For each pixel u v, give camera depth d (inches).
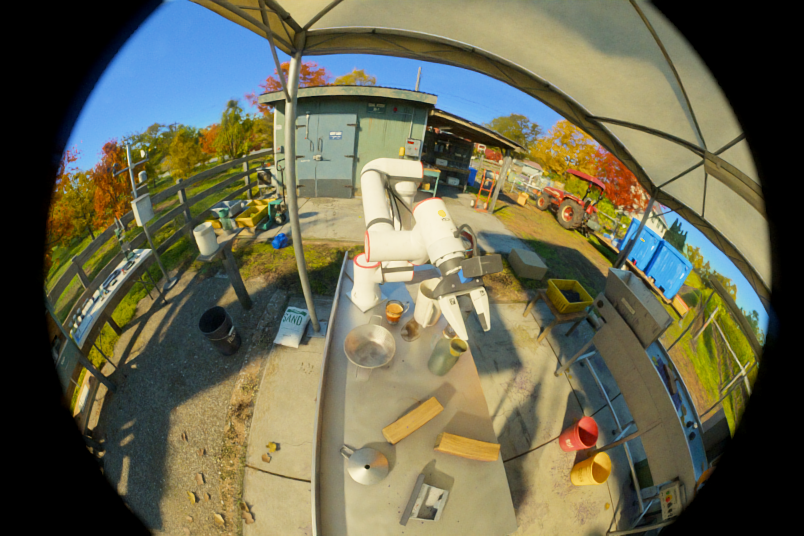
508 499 12.86
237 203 107.63
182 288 64.63
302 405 46.31
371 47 22.27
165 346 40.08
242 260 90.57
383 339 32.32
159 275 63.76
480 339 76.05
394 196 28.54
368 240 18.37
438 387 26.70
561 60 17.21
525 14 10.01
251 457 28.86
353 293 37.01
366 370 27.42
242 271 84.37
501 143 171.10
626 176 487.04
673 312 121.66
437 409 21.61
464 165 267.73
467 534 9.43
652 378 22.92
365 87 111.07
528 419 49.20
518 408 52.77
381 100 134.23
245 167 145.77
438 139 242.11
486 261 12.90
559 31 10.09
